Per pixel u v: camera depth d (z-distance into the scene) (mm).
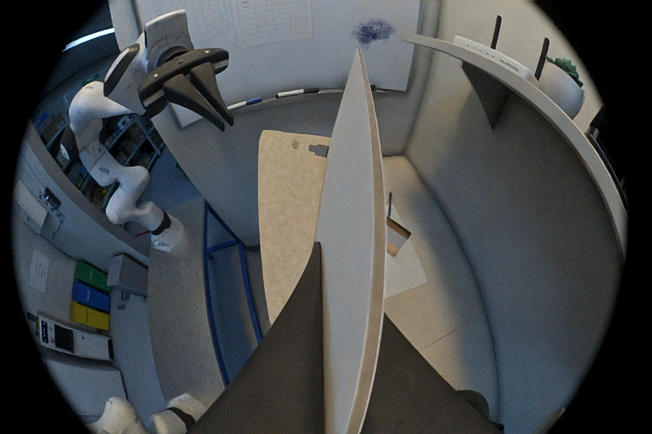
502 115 243
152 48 82
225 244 1254
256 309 1136
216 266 1304
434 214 629
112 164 306
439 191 631
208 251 1228
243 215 967
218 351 476
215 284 1226
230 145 586
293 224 167
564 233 125
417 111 598
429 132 585
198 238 685
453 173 526
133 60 85
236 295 1186
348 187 62
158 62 107
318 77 437
